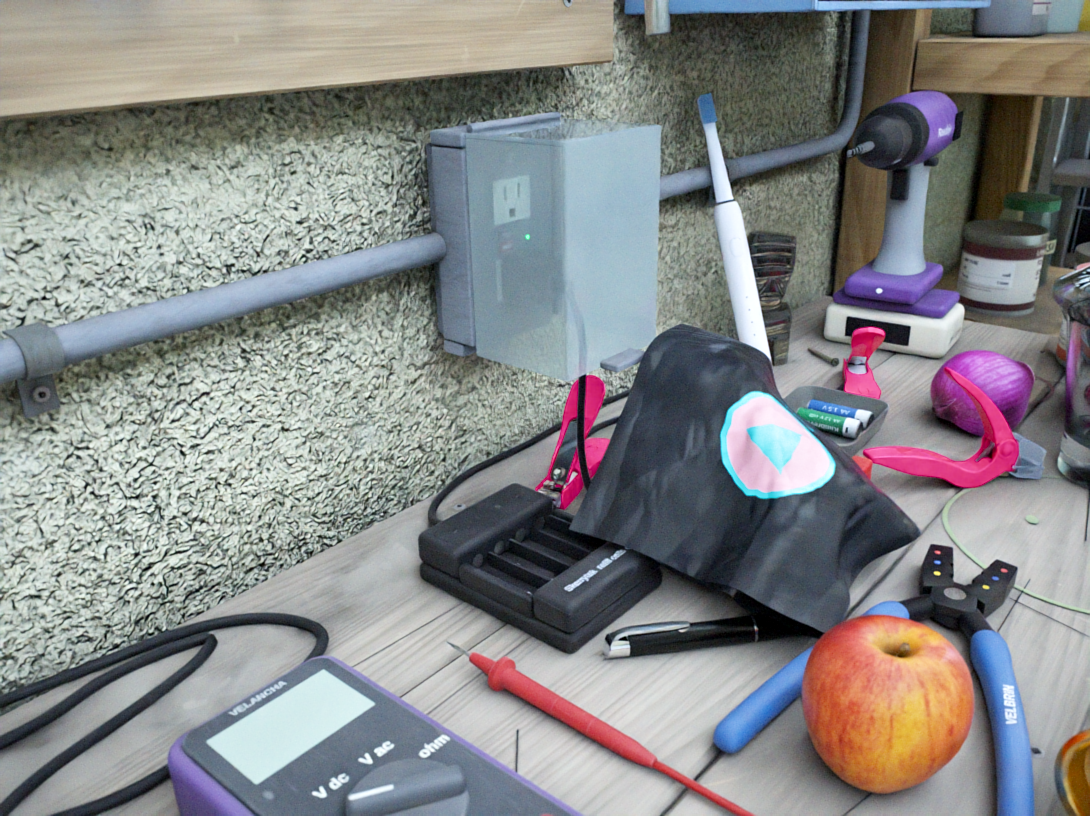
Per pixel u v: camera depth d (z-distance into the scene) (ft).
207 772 1.173
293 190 1.689
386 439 2.022
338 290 1.829
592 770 1.328
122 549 1.598
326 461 1.909
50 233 1.386
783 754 1.348
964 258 3.995
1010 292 3.888
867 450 2.019
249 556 1.819
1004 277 3.870
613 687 1.491
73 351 1.364
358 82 1.580
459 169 1.794
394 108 1.822
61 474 1.488
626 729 1.403
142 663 1.553
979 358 2.279
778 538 1.548
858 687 1.192
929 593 1.651
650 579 1.709
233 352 1.679
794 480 1.599
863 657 1.212
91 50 1.241
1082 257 3.248
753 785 1.296
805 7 1.948
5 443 1.412
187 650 1.603
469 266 1.865
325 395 1.867
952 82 3.070
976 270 3.931
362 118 1.768
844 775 1.240
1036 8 3.108
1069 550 1.828
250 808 1.113
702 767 1.340
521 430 2.369
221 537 1.754
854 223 3.442
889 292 2.785
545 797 1.117
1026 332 3.036
